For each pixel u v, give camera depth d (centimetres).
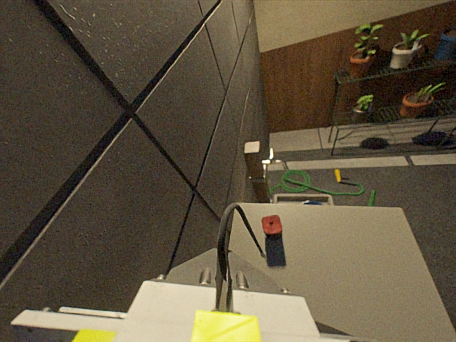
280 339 8.0
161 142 27.8
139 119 23.9
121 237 20.7
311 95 168.1
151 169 25.6
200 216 39.8
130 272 21.8
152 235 25.5
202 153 41.4
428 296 37.0
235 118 70.0
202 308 9.0
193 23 38.8
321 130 192.8
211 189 45.8
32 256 13.5
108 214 19.3
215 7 53.3
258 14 128.3
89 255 17.3
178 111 32.5
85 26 17.5
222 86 56.1
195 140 38.3
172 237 29.8
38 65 14.2
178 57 33.1
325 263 45.8
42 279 14.0
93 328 8.5
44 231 14.2
